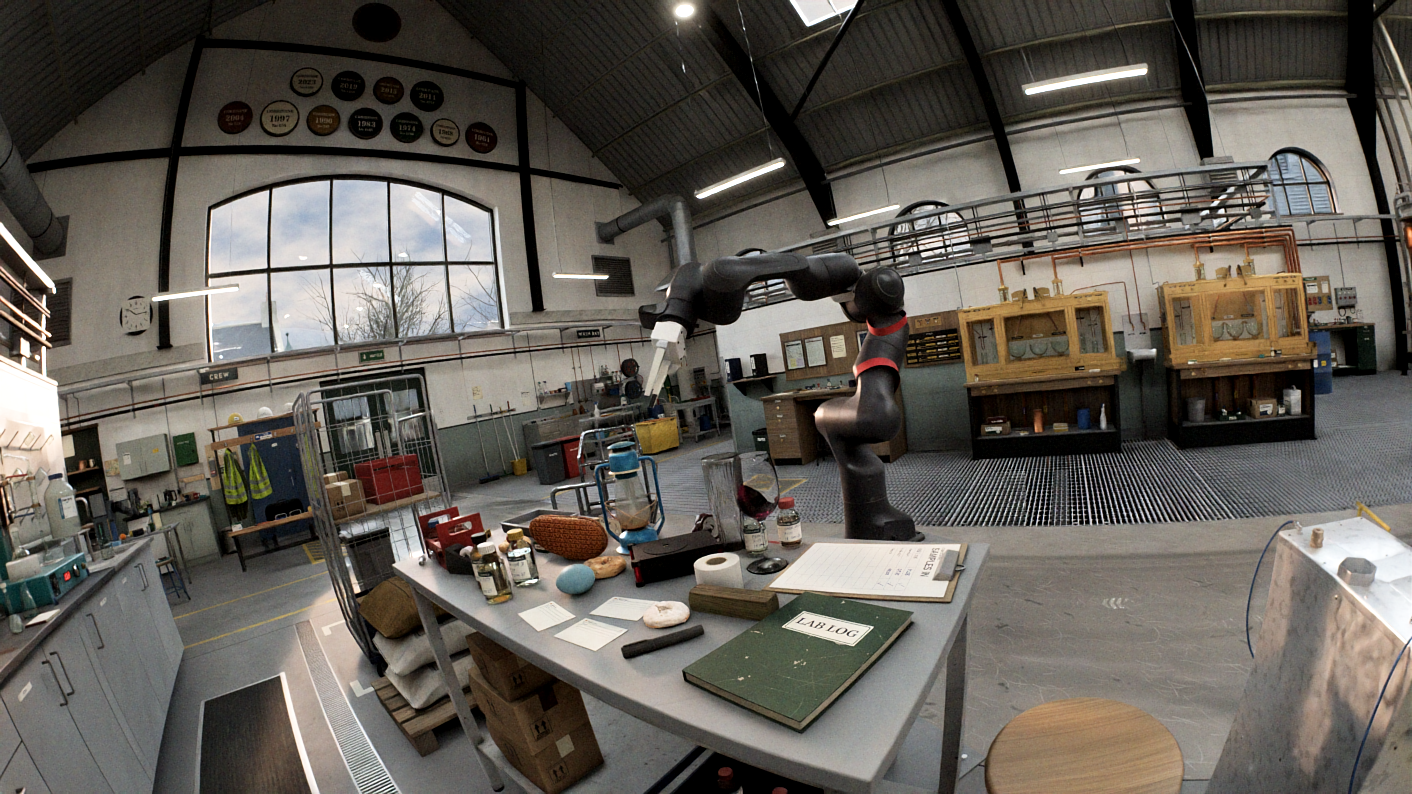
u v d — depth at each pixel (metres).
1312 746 0.299
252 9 4.407
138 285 3.898
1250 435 2.994
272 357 5.678
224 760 1.157
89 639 0.756
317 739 1.468
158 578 1.845
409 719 1.553
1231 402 3.372
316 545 5.119
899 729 0.431
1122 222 3.928
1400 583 0.238
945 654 0.564
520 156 9.578
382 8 6.505
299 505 4.787
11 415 0.815
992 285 4.951
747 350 7.103
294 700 1.739
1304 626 0.408
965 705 0.853
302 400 1.812
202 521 4.454
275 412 5.863
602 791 1.092
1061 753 0.537
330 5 5.646
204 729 1.315
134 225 3.696
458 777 1.367
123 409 3.791
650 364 12.517
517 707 1.042
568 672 0.650
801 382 6.671
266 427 5.447
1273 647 0.491
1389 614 0.220
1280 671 0.450
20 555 0.746
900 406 5.763
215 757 1.155
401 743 1.533
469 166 8.632
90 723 0.551
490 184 9.044
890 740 0.418
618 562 1.015
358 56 6.390
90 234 3.066
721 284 1.042
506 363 9.378
